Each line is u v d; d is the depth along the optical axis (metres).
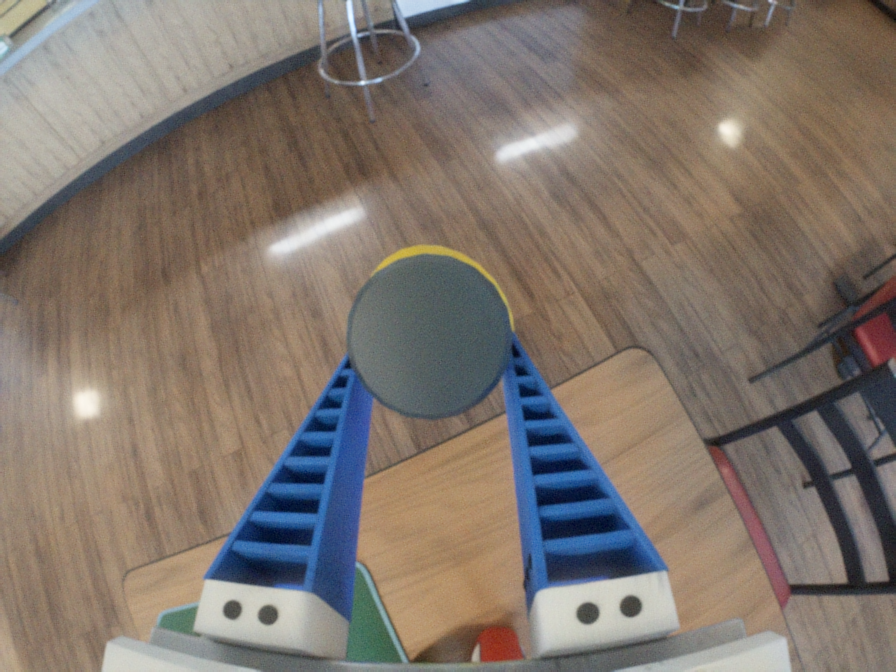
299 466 0.102
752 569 0.380
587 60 1.779
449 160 1.573
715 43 1.850
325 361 1.319
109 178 1.785
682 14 1.973
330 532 0.090
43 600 1.047
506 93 1.703
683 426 0.451
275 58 1.786
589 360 1.257
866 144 1.548
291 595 0.074
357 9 1.741
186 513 1.170
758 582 0.373
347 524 0.103
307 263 1.454
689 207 1.431
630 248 1.383
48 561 1.107
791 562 0.963
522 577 0.410
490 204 1.483
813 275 1.296
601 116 1.623
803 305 1.257
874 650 0.771
